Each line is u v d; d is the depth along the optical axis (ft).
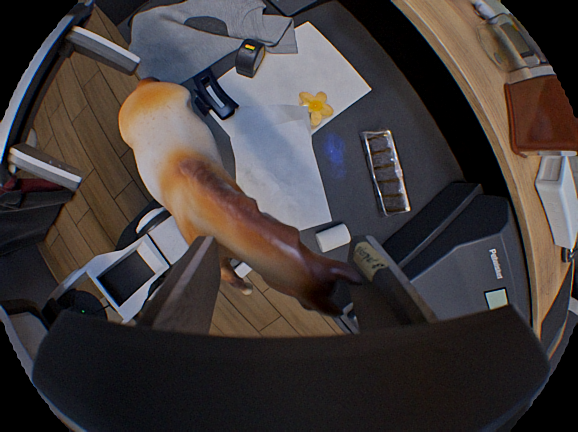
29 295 2.592
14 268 2.442
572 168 2.519
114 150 3.693
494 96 0.868
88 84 3.416
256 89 1.506
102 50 0.297
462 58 0.829
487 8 0.667
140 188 3.834
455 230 1.284
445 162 1.706
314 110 1.459
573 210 0.769
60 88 3.294
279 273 0.259
